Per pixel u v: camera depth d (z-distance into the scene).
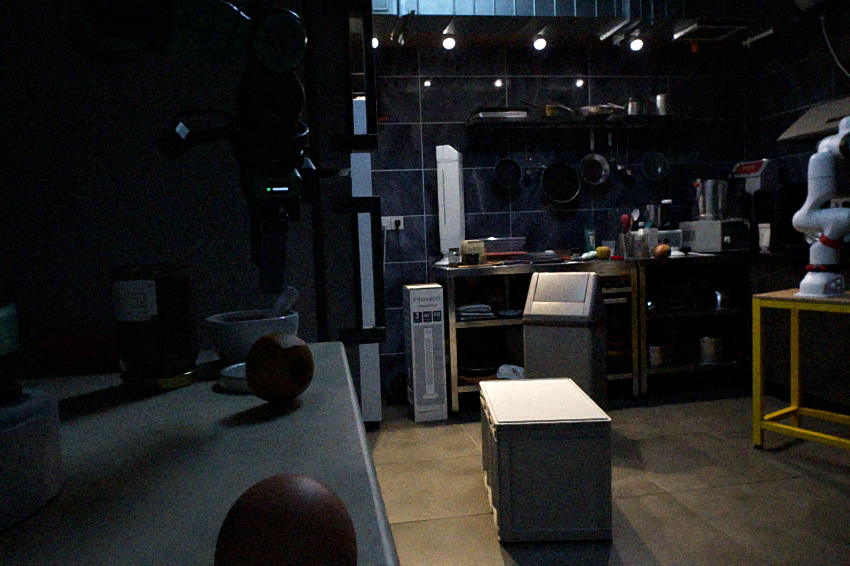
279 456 0.356
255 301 0.971
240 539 0.163
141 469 0.343
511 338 4.148
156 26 0.339
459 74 3.997
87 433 0.415
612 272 3.609
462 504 2.363
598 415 2.063
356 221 0.983
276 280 0.471
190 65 0.937
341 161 0.979
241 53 0.382
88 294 0.933
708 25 3.311
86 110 0.918
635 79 4.178
